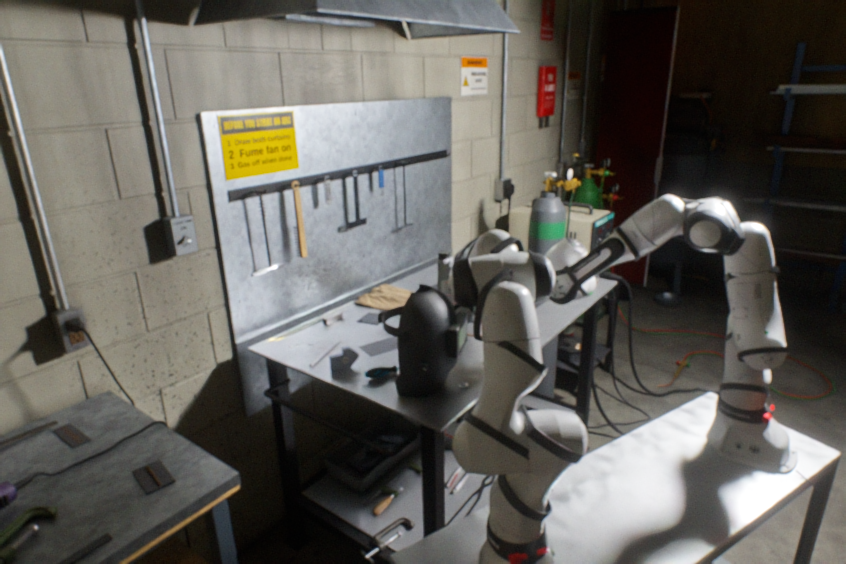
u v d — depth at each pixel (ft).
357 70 7.027
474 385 5.301
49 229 4.606
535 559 3.488
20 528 3.605
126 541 3.486
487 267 3.677
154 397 5.652
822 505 5.121
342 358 5.614
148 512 3.719
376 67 7.288
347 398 8.119
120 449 4.368
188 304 5.760
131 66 4.875
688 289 15.260
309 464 7.714
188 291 5.731
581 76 12.524
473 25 5.911
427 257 8.960
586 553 3.998
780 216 14.886
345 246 7.394
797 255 13.858
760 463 4.835
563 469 3.383
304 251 6.573
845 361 11.316
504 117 9.986
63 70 4.470
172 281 5.569
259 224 6.221
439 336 4.845
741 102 14.686
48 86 4.409
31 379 4.710
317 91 6.579
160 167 5.251
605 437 9.098
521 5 9.888
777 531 7.165
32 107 4.350
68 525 3.622
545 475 3.365
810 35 13.444
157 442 4.445
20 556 3.390
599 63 13.210
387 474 7.255
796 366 11.164
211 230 5.809
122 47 4.796
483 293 3.491
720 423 5.033
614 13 12.081
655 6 15.259
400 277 8.488
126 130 4.942
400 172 8.013
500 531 3.539
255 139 5.959
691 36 14.947
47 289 4.678
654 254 14.987
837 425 9.280
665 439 5.227
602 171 11.918
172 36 5.107
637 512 4.362
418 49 7.891
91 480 4.031
